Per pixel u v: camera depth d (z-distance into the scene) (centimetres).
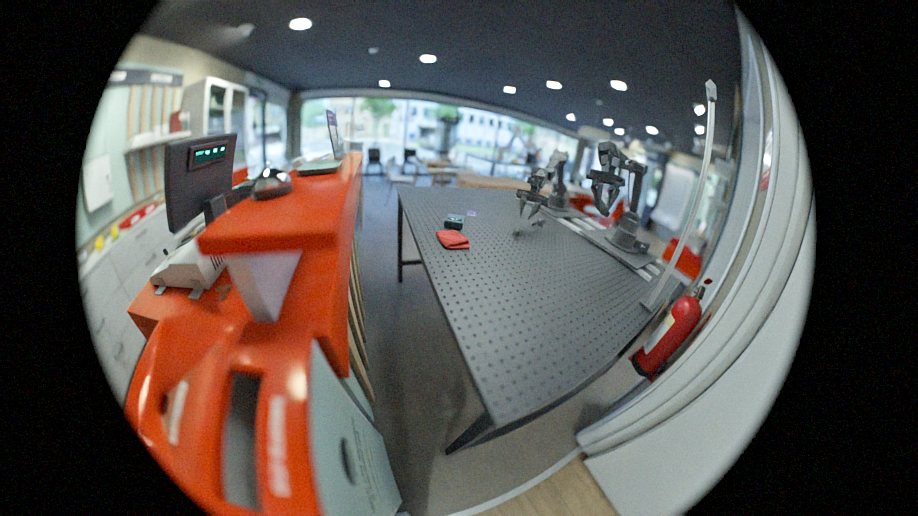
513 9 102.1
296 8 76.9
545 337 39.1
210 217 30.2
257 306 23.5
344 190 34.2
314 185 36.4
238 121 163.3
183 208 21.3
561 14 88.8
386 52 222.2
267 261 26.9
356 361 48.3
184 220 22.2
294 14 84.6
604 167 53.1
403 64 277.1
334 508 5.8
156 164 50.6
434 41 188.6
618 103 234.5
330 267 42.8
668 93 115.9
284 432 9.6
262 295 23.5
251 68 160.2
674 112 145.9
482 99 513.9
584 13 75.5
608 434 44.1
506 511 29.6
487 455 59.3
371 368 99.8
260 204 25.1
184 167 19.0
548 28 116.8
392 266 195.1
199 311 20.0
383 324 131.8
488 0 96.0
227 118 127.9
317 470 8.9
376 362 104.2
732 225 49.0
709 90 14.6
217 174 33.1
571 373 30.1
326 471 10.1
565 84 250.4
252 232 17.4
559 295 52.4
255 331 18.9
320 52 187.5
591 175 53.5
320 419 16.4
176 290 19.9
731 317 15.5
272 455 6.7
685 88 82.9
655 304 46.4
